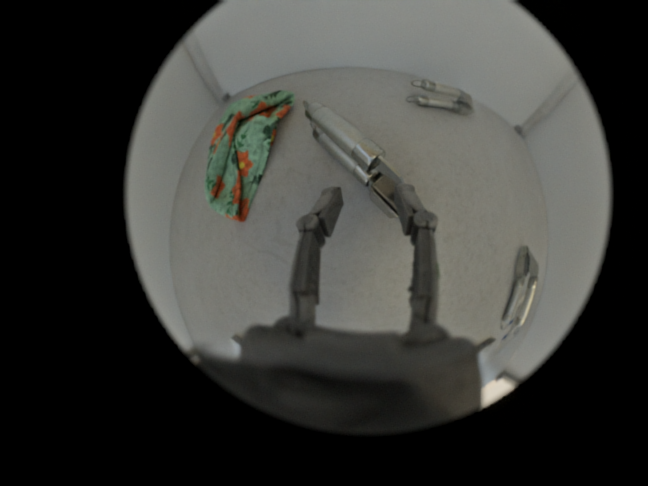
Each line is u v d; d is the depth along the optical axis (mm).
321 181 150
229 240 114
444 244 136
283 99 158
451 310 108
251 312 84
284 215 135
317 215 69
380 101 205
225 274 95
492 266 127
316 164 157
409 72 261
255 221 128
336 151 140
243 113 108
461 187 162
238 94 236
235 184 123
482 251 134
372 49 204
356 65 255
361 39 175
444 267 128
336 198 87
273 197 140
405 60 226
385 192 120
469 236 141
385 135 177
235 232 119
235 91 230
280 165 153
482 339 75
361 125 181
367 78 237
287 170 152
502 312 92
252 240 120
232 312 72
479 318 97
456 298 113
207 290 68
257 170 141
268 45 128
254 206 134
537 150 209
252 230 124
